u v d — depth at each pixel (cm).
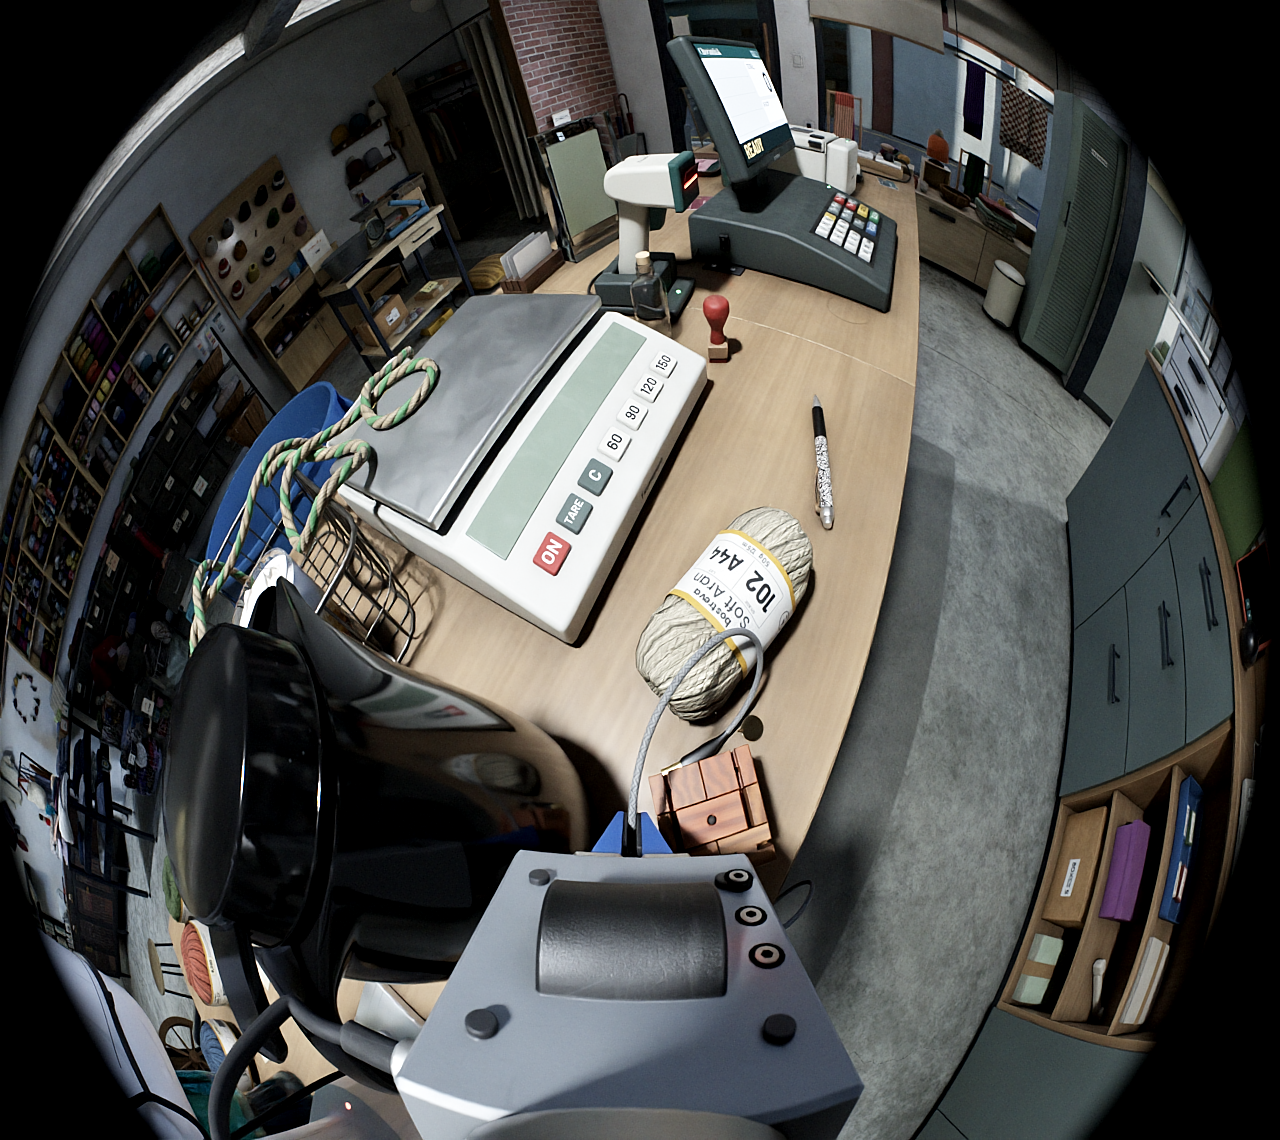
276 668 7.8
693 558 32.3
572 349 35.2
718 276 48.4
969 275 169.7
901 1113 51.6
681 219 59.3
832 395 36.4
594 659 30.7
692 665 19.4
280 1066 18.1
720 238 45.6
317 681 9.2
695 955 6.4
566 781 20.1
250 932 5.4
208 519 241.1
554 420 32.2
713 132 33.8
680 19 147.5
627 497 31.3
